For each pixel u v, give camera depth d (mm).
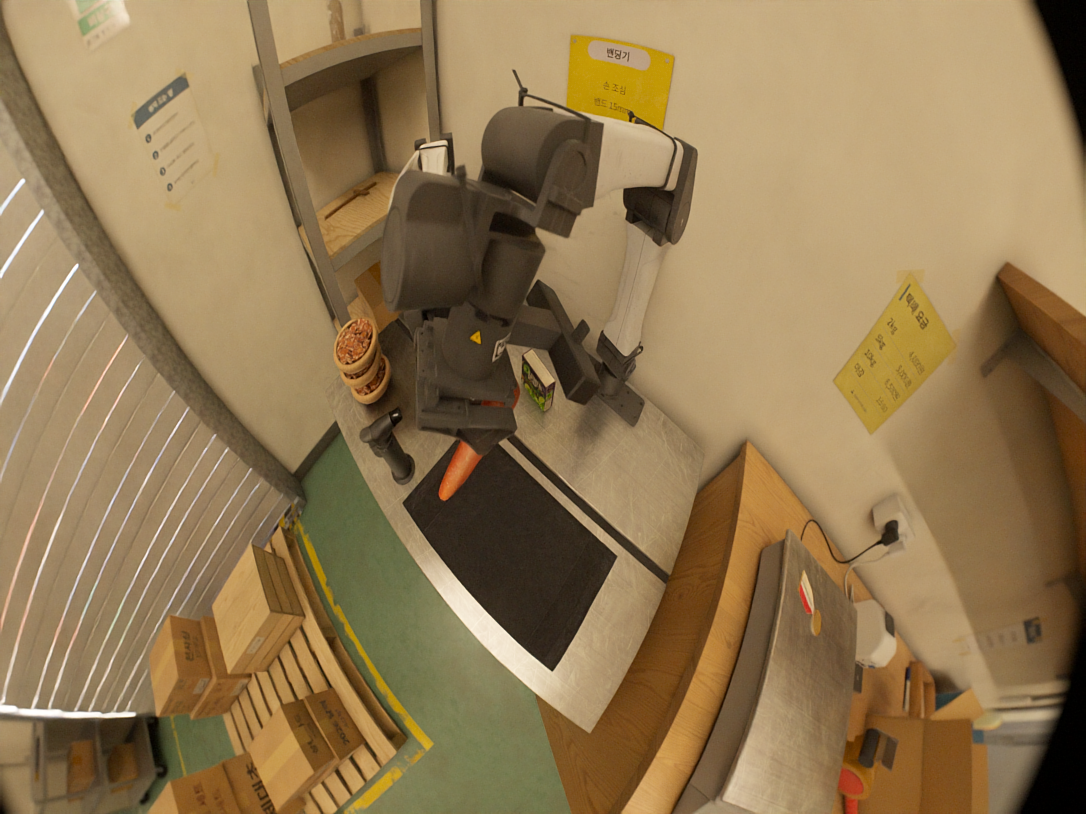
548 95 374
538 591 393
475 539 437
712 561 362
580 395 233
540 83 365
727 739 118
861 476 161
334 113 584
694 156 193
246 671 391
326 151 648
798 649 121
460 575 404
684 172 209
